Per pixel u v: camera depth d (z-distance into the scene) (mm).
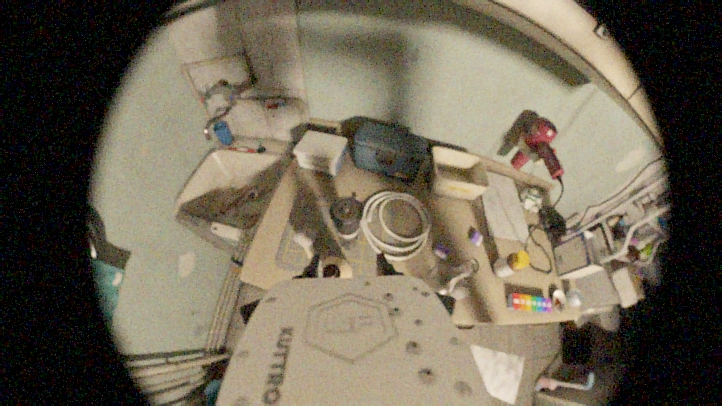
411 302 87
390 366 51
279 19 330
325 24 357
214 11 269
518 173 676
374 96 543
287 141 737
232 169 768
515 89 419
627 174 471
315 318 72
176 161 519
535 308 421
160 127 403
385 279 108
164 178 477
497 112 501
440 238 520
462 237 531
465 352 57
